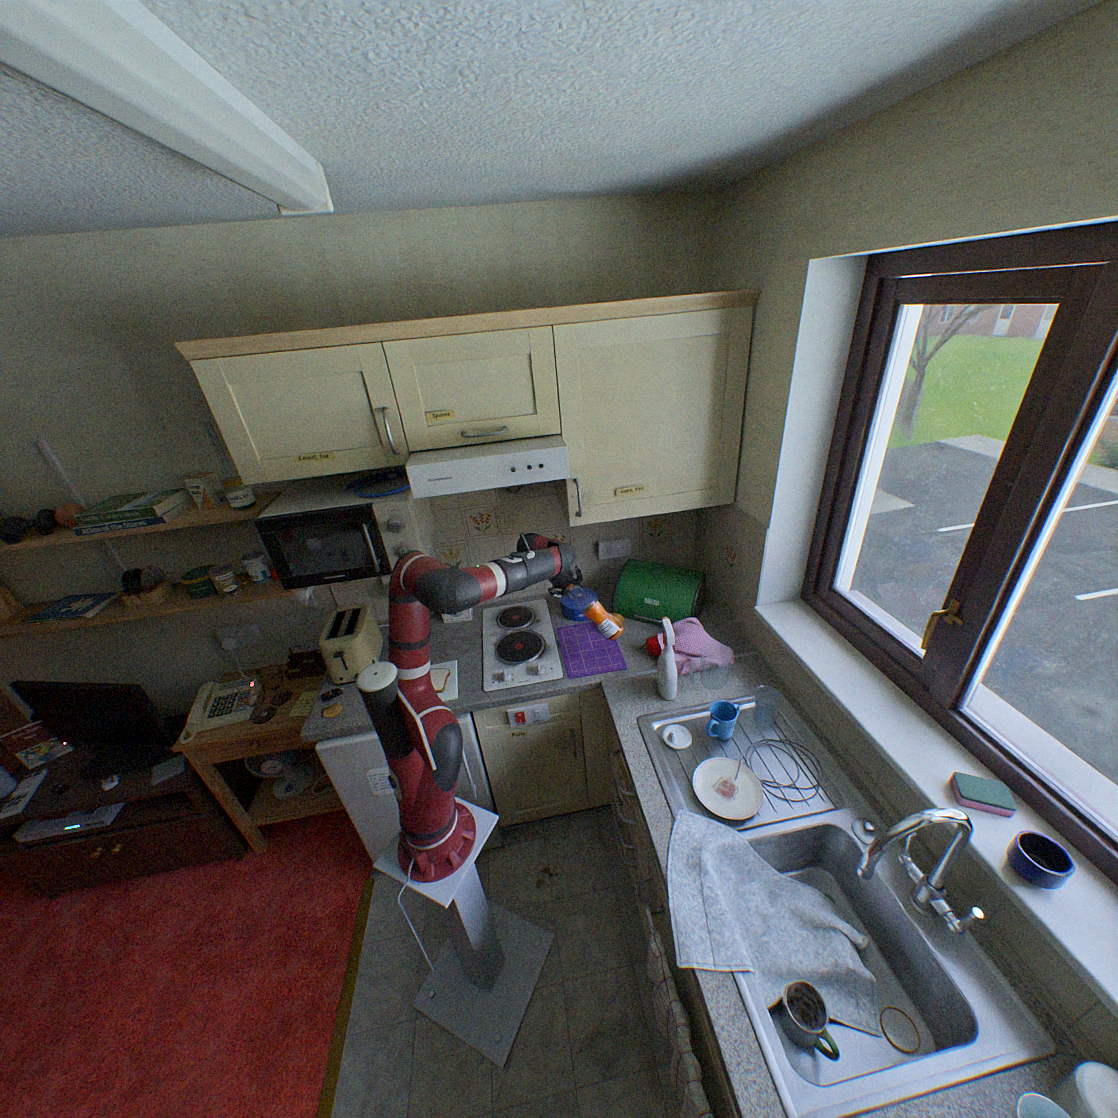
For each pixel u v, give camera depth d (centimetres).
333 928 179.1
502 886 187.1
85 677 196.7
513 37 54.5
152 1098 143.0
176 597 173.5
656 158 109.9
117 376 149.0
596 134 89.8
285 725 175.1
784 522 151.8
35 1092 146.2
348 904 186.0
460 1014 153.3
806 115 89.9
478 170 106.4
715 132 95.0
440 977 162.2
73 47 35.6
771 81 73.1
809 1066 90.9
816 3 53.2
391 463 144.5
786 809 118.9
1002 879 87.4
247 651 203.7
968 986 86.7
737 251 146.5
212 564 176.6
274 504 149.8
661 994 108.8
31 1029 159.8
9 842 180.7
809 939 105.0
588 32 54.9
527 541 137.5
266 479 140.6
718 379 149.9
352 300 149.8
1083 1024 78.0
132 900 193.9
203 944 177.9
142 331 144.6
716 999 88.1
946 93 78.2
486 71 61.8
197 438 161.1
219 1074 146.4
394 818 177.1
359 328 124.2
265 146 65.4
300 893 191.0
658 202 151.1
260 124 65.6
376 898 187.0
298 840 210.6
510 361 137.1
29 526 151.7
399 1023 153.5
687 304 136.0
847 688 130.1
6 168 79.9
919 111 83.1
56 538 149.7
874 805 117.6
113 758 189.5
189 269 139.4
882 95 83.2
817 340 125.5
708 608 195.0
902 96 84.6
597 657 173.5
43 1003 165.9
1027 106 67.5
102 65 38.3
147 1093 144.0
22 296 136.0
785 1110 75.5
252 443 135.4
